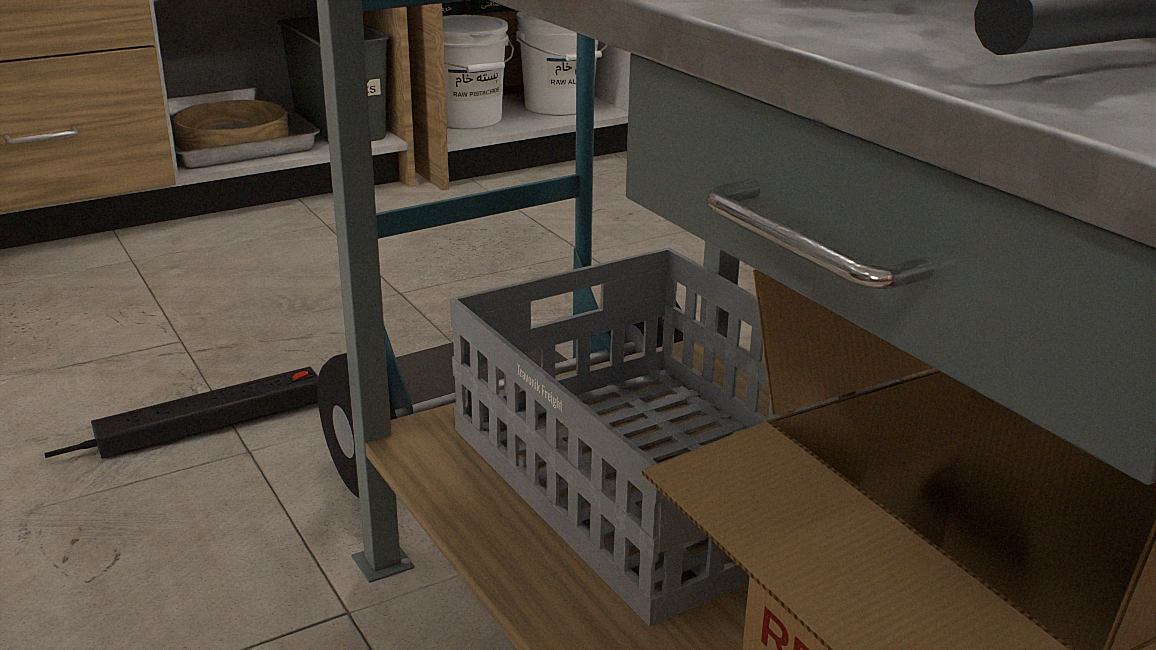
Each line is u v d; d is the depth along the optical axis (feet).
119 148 7.532
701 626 3.442
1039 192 1.408
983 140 1.465
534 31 9.056
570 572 3.665
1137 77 1.610
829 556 2.379
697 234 2.134
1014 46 1.518
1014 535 3.136
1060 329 1.473
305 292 7.059
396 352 6.356
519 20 9.145
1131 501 2.769
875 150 1.689
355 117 3.822
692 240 7.892
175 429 5.458
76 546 4.759
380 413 4.332
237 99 9.416
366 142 3.877
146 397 5.879
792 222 1.889
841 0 2.105
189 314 6.758
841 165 1.759
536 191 5.421
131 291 7.038
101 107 7.375
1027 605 3.145
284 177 8.433
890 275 1.608
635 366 4.789
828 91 1.692
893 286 1.616
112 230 7.949
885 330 1.754
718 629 3.431
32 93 7.133
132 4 7.231
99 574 4.598
